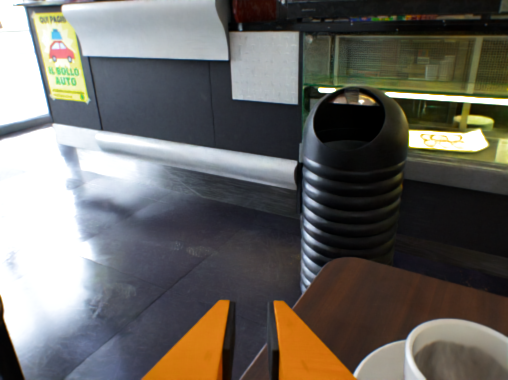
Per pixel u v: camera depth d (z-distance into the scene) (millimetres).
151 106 2133
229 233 1942
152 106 2130
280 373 101
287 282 1579
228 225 2015
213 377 91
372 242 1241
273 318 125
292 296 1501
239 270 1662
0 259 1794
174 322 1395
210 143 2028
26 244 1906
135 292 1551
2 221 2130
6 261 1778
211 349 104
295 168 1776
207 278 1619
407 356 206
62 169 2830
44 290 1580
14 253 1836
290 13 1587
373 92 1158
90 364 1238
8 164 2966
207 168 2039
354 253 1255
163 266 1705
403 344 267
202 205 2232
